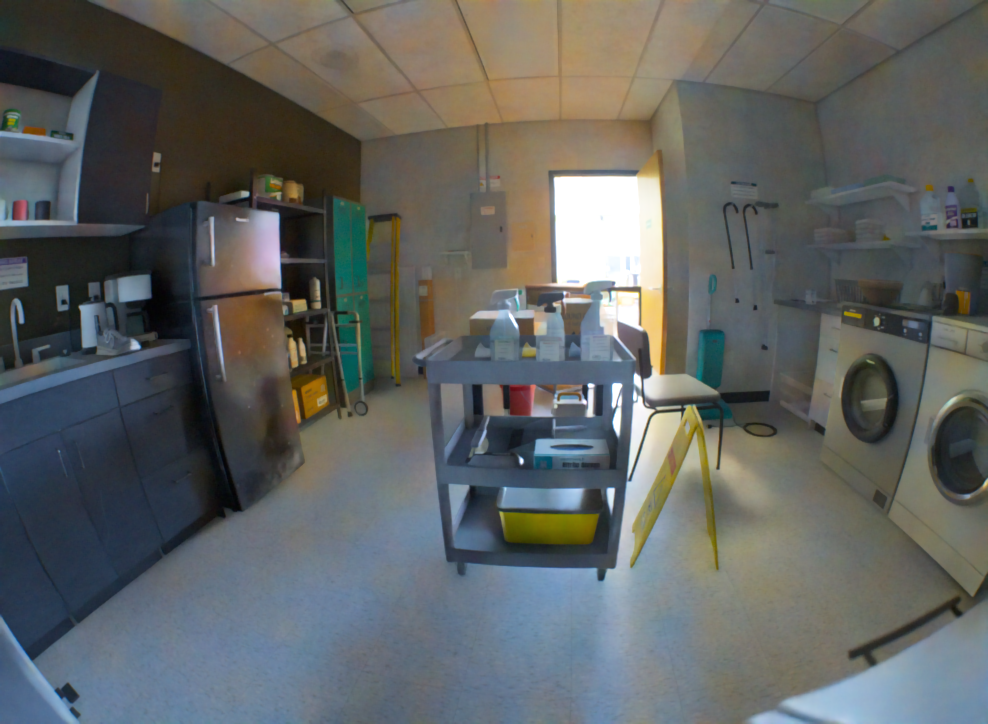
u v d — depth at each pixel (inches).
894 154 64.76
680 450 49.89
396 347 152.93
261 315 70.16
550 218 154.34
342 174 146.35
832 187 97.97
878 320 52.88
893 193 63.71
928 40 37.00
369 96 114.06
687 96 104.14
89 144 34.76
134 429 41.30
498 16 75.29
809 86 85.70
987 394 26.01
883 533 41.79
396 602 45.26
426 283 157.91
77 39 28.19
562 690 31.03
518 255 158.90
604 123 145.20
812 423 88.40
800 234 105.78
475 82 111.96
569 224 569.84
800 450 78.80
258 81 87.69
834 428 67.07
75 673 14.22
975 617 4.14
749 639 32.73
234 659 29.47
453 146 154.87
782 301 103.66
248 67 78.12
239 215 61.85
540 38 85.87
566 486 44.93
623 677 31.78
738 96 101.18
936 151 48.68
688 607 40.97
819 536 47.60
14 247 28.31
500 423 63.68
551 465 47.54
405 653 36.36
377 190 162.11
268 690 26.66
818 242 98.11
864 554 39.30
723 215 109.21
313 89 101.39
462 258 162.10
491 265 157.07
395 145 157.83
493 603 45.85
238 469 60.62
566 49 90.58
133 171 45.90
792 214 105.18
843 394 63.01
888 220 73.04
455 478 46.67
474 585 49.54
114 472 36.11
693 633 36.29
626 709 27.30
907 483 41.34
